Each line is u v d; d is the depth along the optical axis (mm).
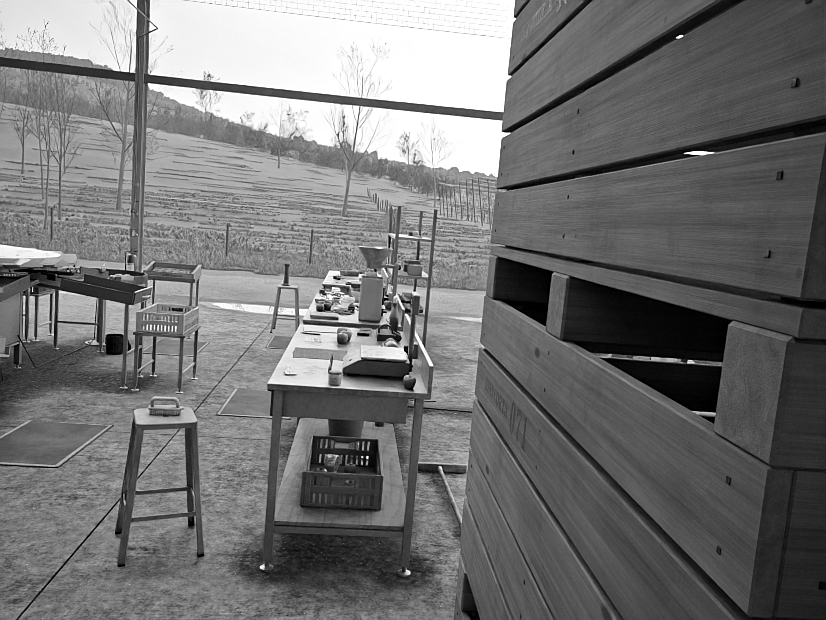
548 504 1071
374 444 4100
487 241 37447
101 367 7010
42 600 2970
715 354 1764
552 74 1238
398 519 3460
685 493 655
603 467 860
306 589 3210
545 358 1146
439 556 3635
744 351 576
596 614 848
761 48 590
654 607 701
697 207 674
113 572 3226
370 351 3626
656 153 781
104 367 7020
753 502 549
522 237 1371
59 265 6172
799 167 525
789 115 544
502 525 1357
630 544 767
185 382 6700
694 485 640
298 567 3400
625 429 802
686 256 688
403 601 3179
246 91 12290
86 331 8774
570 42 1142
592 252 960
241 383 6841
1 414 5321
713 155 652
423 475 4774
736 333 589
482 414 1624
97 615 2892
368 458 4111
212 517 3863
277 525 3339
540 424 1145
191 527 3725
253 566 3375
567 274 1073
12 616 2847
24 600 2961
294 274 19618
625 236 847
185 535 3632
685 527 651
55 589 3057
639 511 770
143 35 11772
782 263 535
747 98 604
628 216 843
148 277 8703
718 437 607
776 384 531
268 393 6527
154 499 4035
